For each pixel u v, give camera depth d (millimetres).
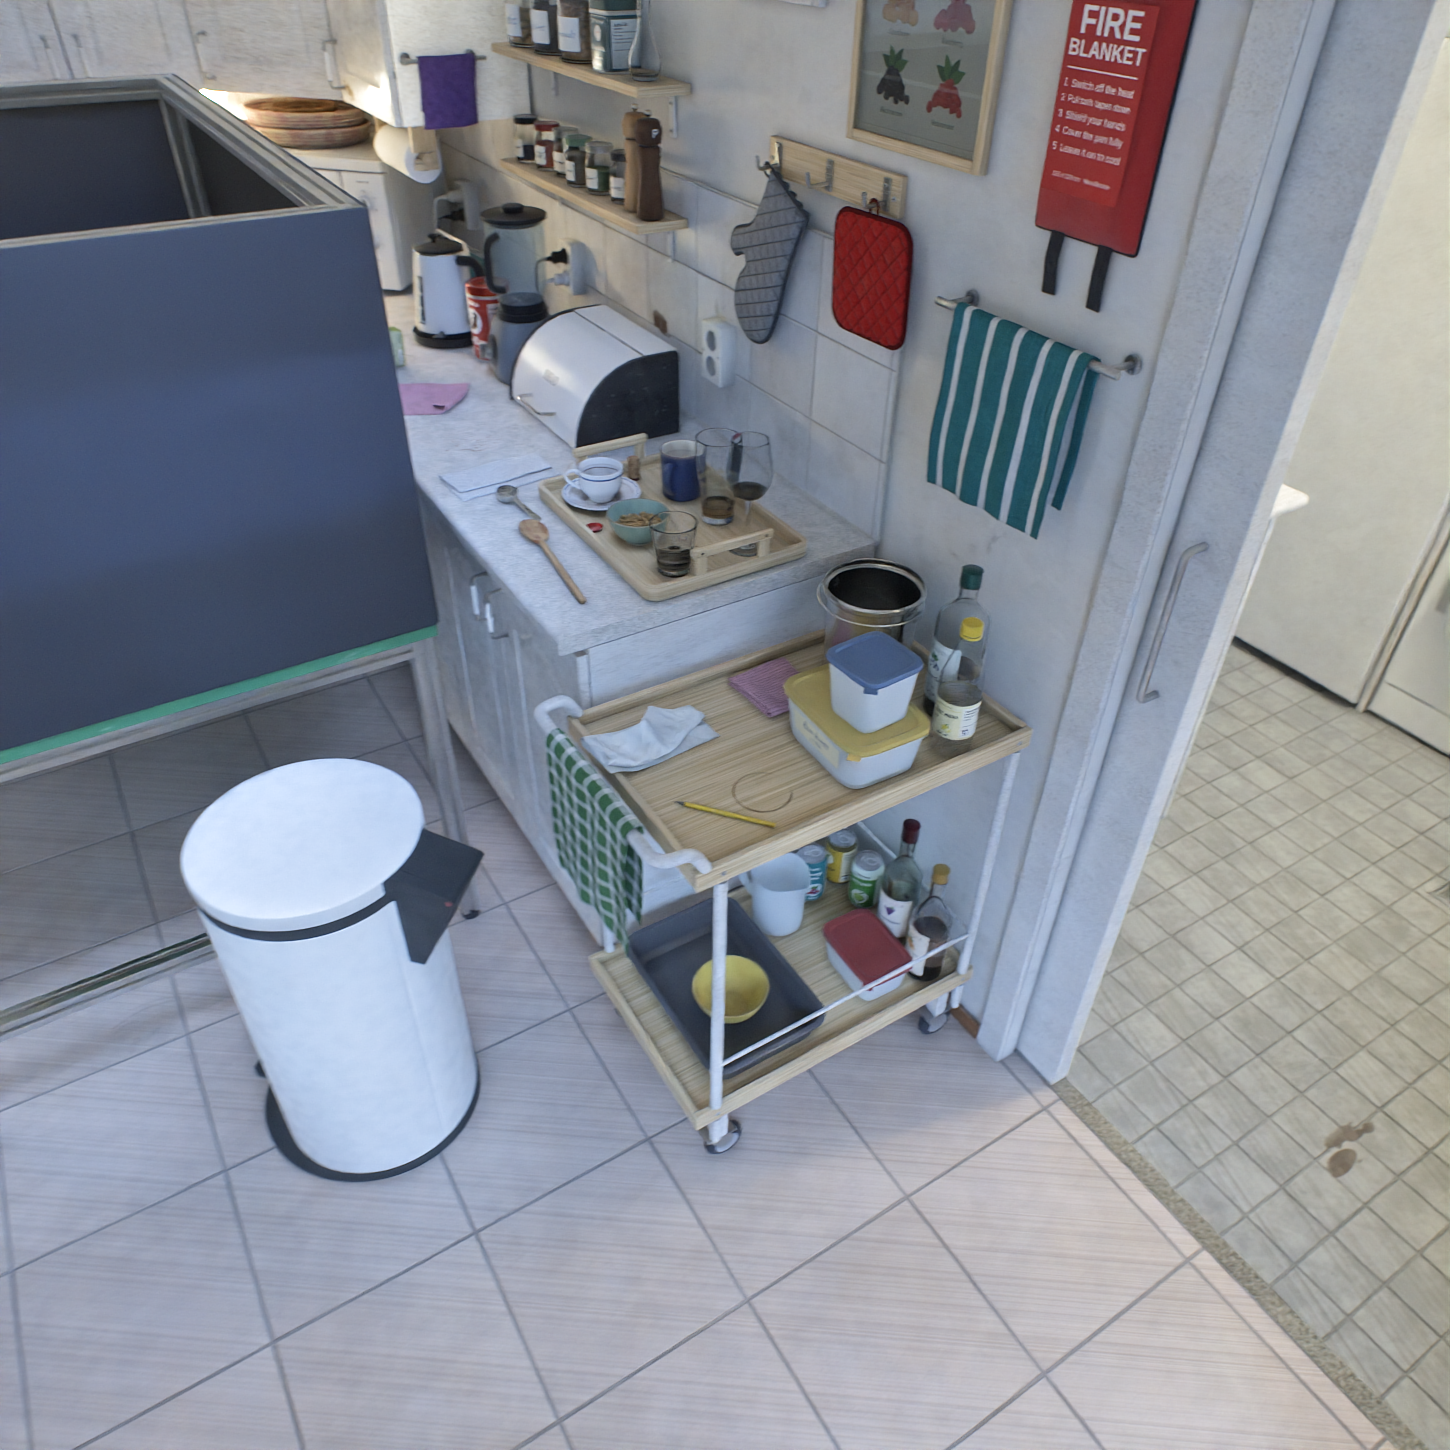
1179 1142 2012
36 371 1395
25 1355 1687
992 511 1584
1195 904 2481
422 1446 1601
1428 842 2658
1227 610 1433
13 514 1469
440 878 1591
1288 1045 2185
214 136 2018
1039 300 1463
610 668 1762
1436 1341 1746
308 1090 1762
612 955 2097
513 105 2536
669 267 2248
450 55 2368
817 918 2190
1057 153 1329
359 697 3031
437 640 2518
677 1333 1732
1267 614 3182
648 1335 1729
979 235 1517
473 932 2373
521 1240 1844
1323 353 1226
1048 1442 1622
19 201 2361
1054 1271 1821
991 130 1436
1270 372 1260
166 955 2040
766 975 1988
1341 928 2433
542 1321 1742
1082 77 1266
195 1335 1715
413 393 2426
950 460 1626
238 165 2109
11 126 2287
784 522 1926
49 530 1504
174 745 2851
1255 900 2495
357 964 1602
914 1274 1813
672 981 2057
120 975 1993
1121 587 1484
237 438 1573
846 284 1736
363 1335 1720
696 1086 1882
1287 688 3154
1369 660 2959
